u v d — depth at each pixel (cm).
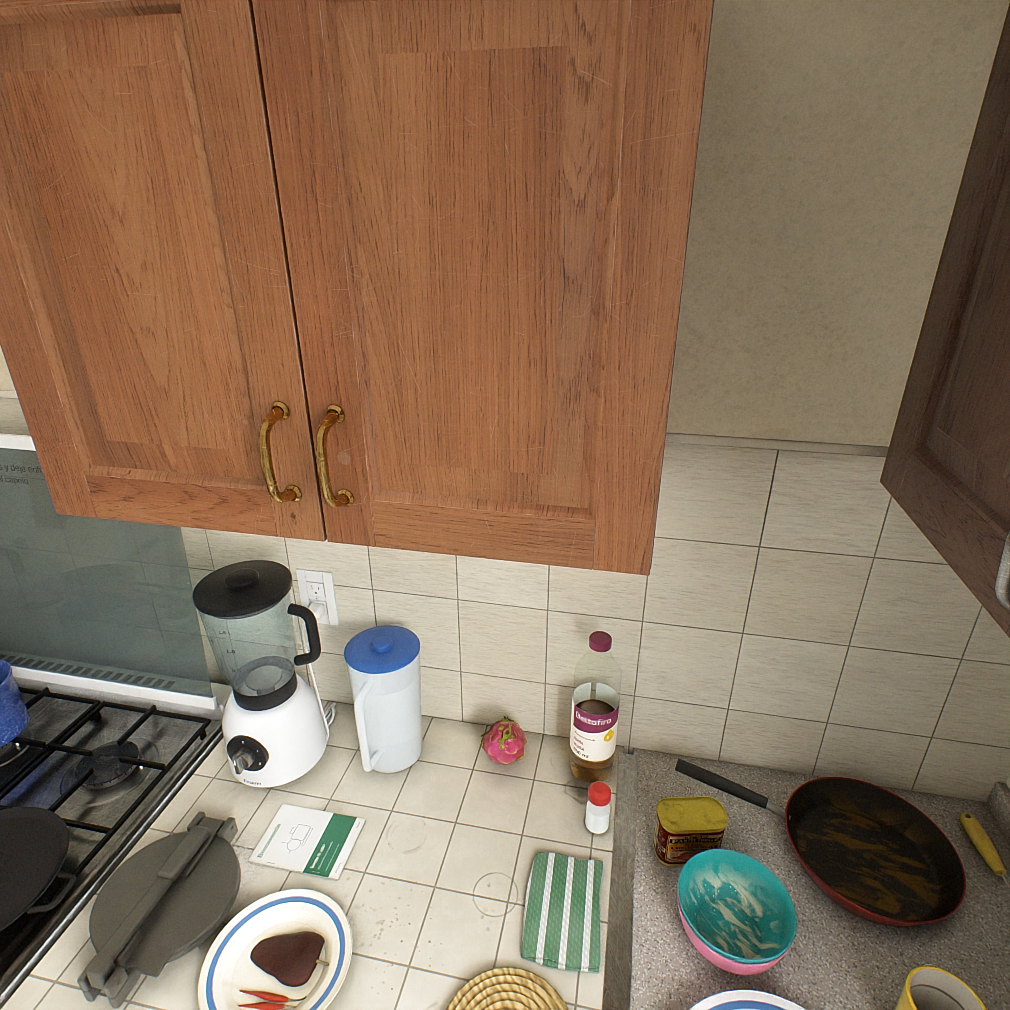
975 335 65.9
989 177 65.7
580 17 48.2
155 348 67.3
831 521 91.8
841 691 103.3
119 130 58.4
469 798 106.9
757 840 99.8
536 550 68.0
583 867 94.5
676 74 48.0
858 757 108.0
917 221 74.6
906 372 81.5
